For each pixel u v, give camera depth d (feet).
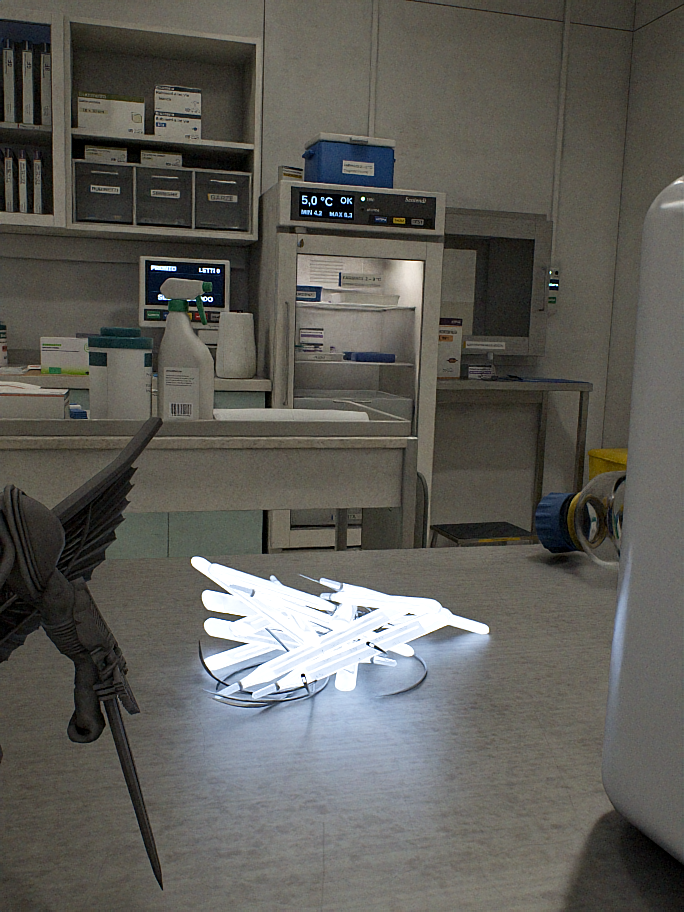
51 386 9.897
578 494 2.478
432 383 10.915
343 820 1.146
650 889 1.024
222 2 11.697
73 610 0.732
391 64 12.404
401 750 1.343
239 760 1.295
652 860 1.081
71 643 0.737
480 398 13.310
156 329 12.094
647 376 1.038
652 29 12.830
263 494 5.056
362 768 1.283
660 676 1.031
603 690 1.598
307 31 12.038
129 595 2.059
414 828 1.133
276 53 11.974
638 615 1.063
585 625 1.955
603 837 1.127
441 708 1.498
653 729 1.043
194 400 5.002
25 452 4.680
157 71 11.483
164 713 1.442
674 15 12.336
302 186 10.125
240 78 11.767
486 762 1.314
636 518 1.063
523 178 13.170
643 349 1.045
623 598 1.092
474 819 1.159
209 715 1.440
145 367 4.955
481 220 12.505
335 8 12.091
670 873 1.056
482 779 1.263
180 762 1.283
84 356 10.166
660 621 1.029
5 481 4.675
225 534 10.752
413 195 10.483
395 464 5.241
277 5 11.886
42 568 0.703
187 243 11.880
